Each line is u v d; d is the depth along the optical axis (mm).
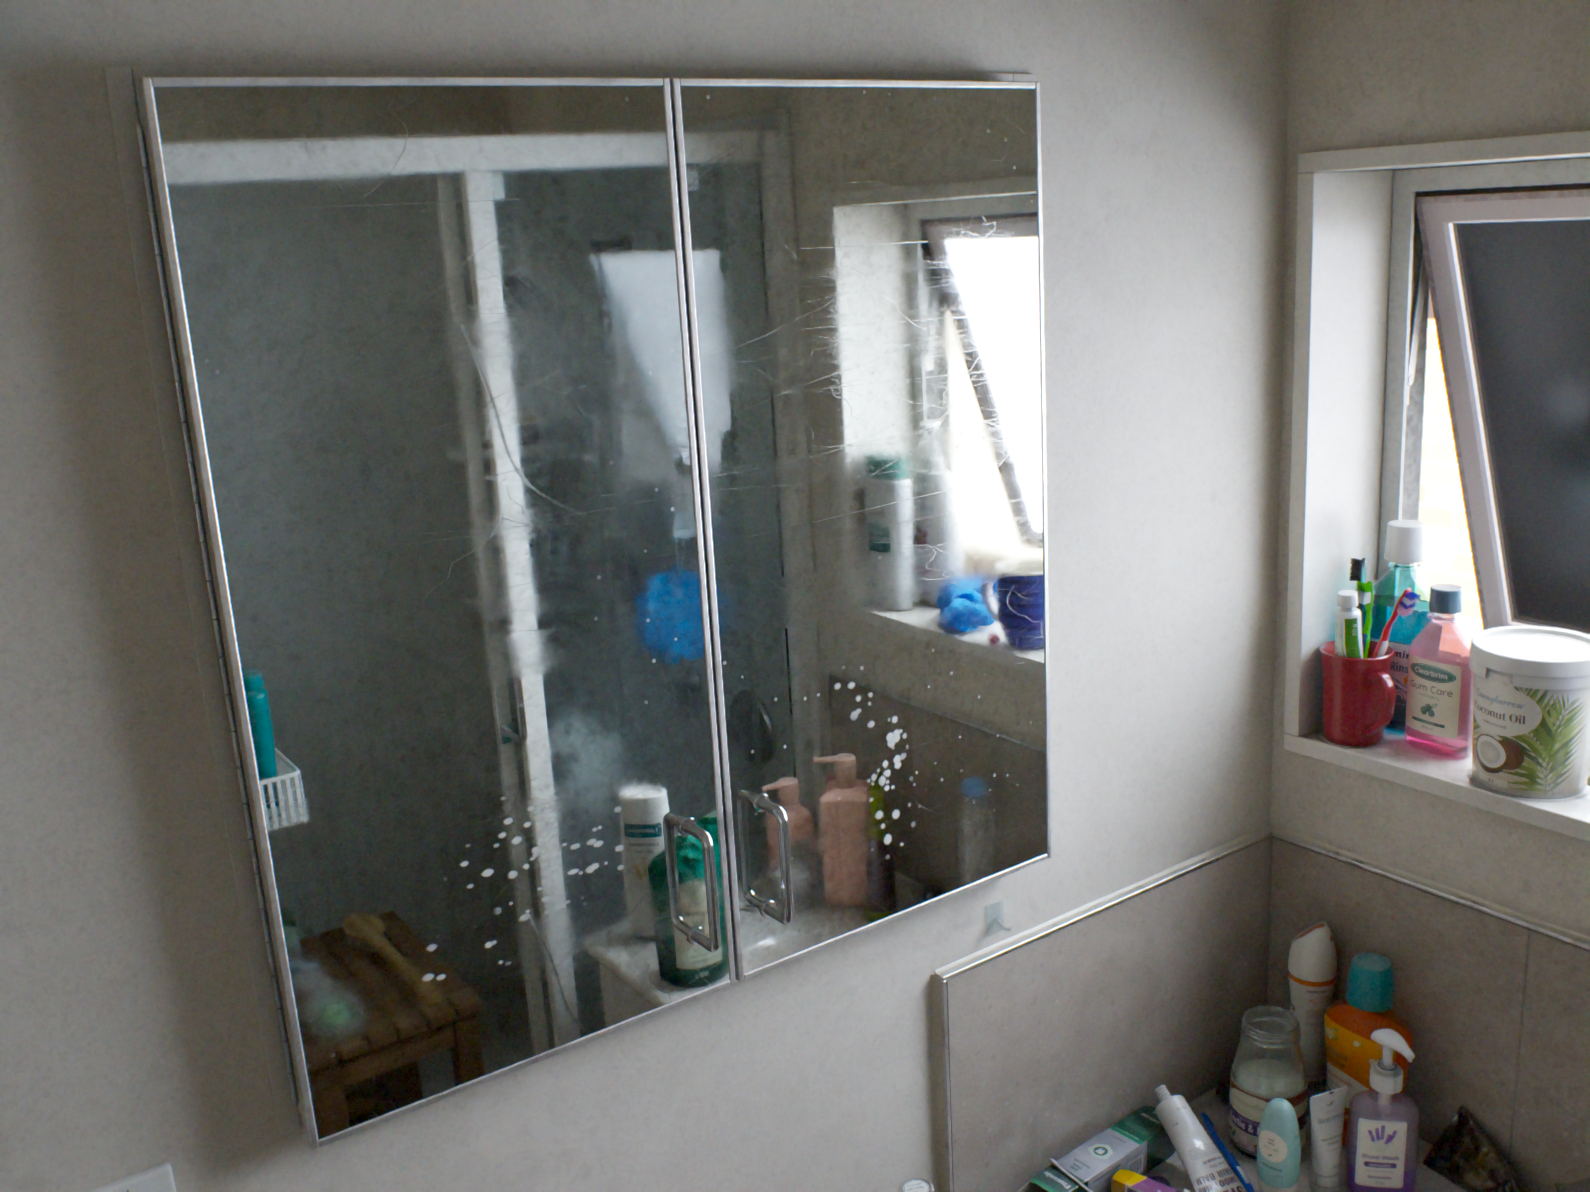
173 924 955
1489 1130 1474
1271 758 1633
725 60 1082
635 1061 1192
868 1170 1373
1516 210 1428
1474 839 1440
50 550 873
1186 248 1408
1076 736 1436
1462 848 1453
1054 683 1405
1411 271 1519
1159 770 1521
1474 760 1435
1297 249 1468
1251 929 1651
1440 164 1374
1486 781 1416
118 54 848
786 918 1173
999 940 1423
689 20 1059
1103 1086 1543
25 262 839
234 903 976
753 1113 1277
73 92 838
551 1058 1145
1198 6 1362
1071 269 1324
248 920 980
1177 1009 1596
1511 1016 1430
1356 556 1590
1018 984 1435
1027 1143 1486
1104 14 1294
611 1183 1200
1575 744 1366
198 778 948
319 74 913
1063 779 1436
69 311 857
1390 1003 1493
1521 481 1604
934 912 1364
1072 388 1351
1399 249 1521
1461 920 1458
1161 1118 1527
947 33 1197
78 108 841
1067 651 1408
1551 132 1247
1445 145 1317
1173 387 1431
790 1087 1297
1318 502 1532
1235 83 1409
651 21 1042
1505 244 1471
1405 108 1355
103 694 905
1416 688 1515
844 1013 1319
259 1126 1013
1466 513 1668
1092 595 1415
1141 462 1423
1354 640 1511
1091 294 1344
